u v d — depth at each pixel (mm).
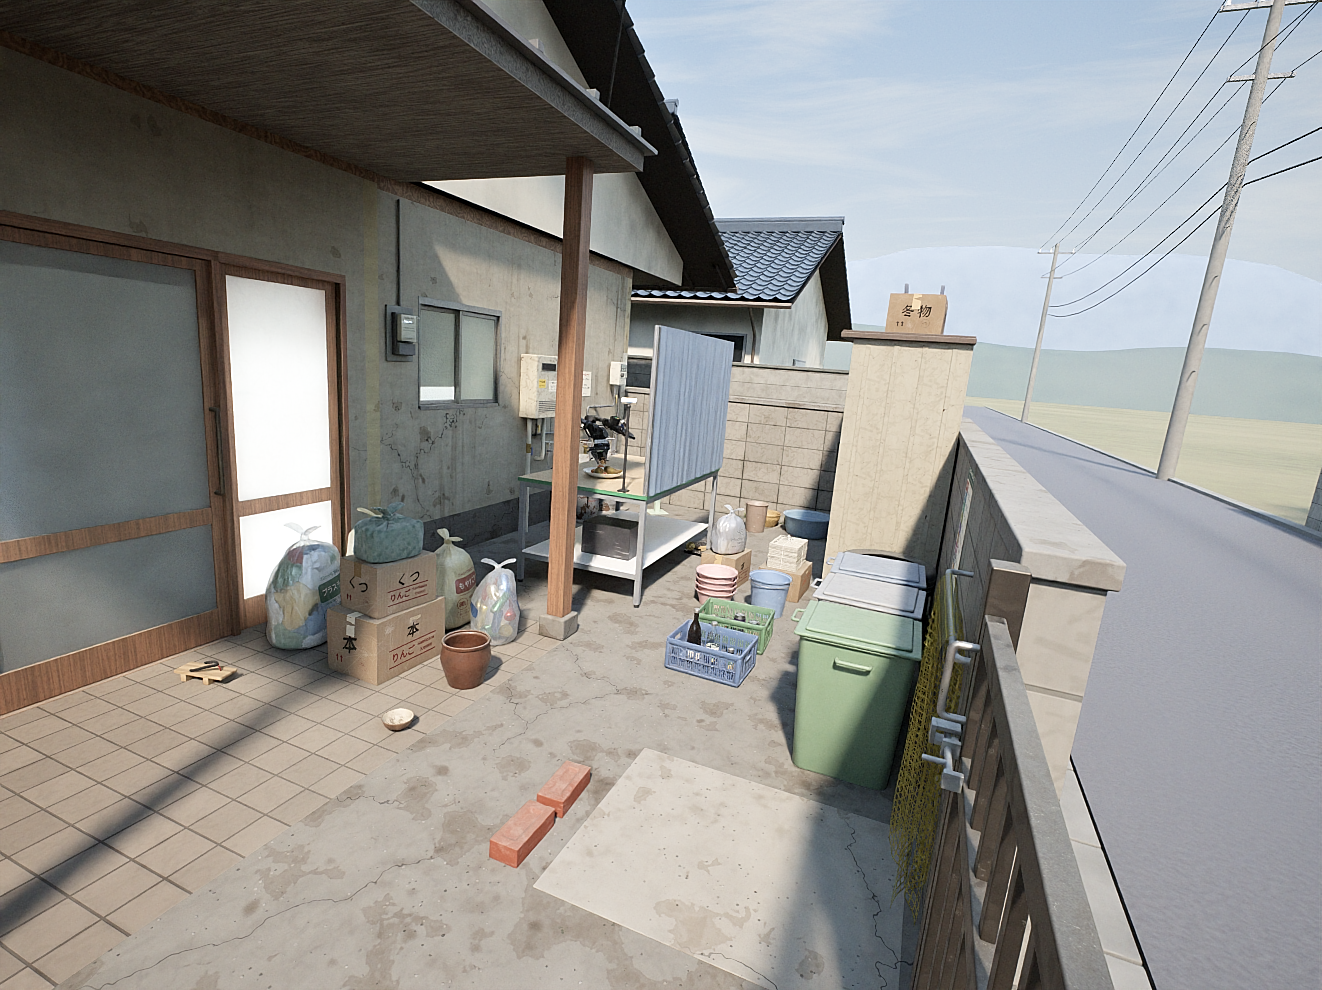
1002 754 726
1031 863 529
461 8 1992
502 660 3260
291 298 3365
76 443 2591
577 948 1696
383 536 2898
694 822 2197
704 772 2474
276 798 2163
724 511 7023
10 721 2465
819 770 2519
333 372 3649
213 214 2909
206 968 1567
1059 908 465
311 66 2301
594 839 2083
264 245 3144
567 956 1671
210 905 1740
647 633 3724
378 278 3918
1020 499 1595
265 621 3489
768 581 4265
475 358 4890
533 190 5024
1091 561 1058
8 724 2446
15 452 2422
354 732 2562
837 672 2405
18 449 2429
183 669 2845
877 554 4088
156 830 1985
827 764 2501
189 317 2908
